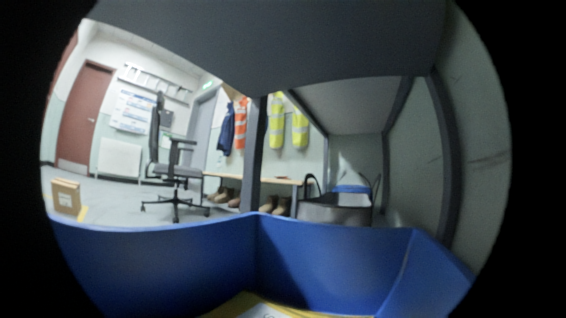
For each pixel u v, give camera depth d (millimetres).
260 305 131
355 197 616
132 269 65
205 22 151
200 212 1376
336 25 152
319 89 610
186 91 2769
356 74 260
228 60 256
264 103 428
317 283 182
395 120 709
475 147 78
